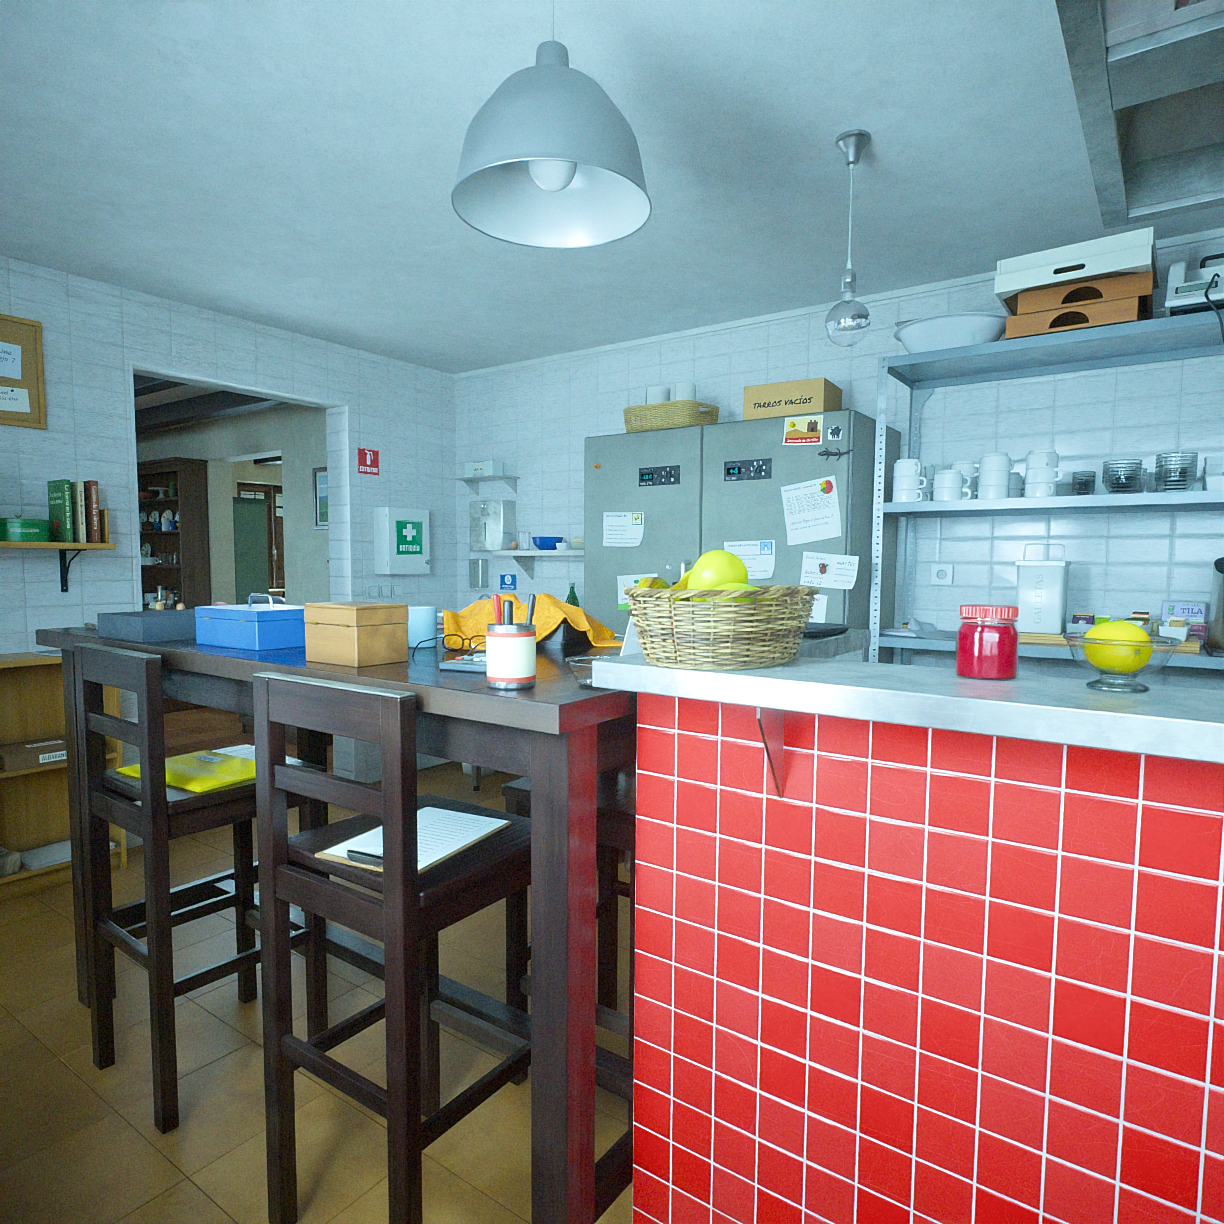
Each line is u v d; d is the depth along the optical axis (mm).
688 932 1225
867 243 2873
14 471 3105
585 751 1196
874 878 1048
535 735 1195
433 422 4826
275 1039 1485
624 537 3407
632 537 3382
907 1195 1048
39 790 3213
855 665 1129
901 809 1022
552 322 3851
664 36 1748
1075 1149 927
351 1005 2295
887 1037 1052
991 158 2264
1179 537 2852
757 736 1136
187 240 2887
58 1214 1558
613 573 3456
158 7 1666
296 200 2559
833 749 1071
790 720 1105
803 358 3629
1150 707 813
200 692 1811
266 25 1720
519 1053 1542
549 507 4570
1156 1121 878
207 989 2375
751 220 2686
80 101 2012
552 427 4518
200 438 6801
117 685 1790
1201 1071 851
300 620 1811
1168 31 1094
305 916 2063
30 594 3169
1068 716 810
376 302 3569
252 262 3097
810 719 1088
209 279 3289
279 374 3991
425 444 4784
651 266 3111
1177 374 2826
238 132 2153
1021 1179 964
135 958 1832
